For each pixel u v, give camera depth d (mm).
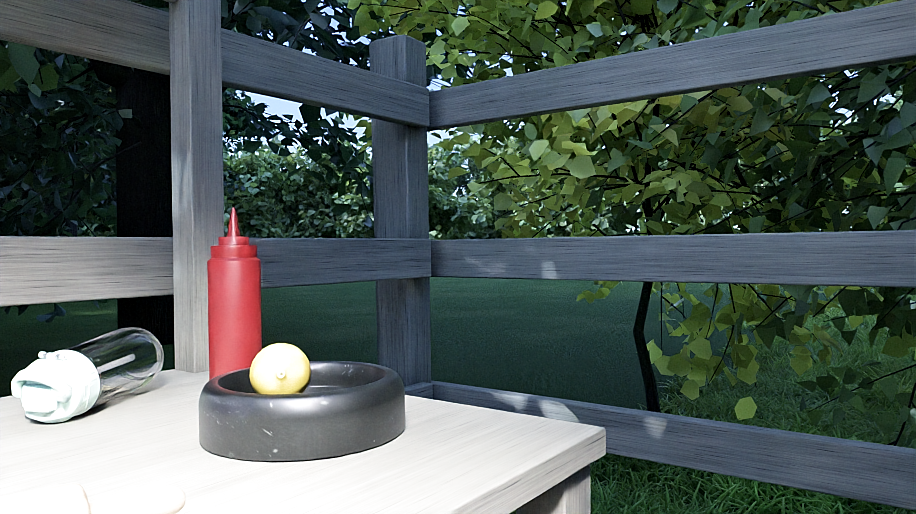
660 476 1902
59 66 5171
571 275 1357
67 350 658
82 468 504
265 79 1149
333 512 414
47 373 611
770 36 1126
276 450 510
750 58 1146
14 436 593
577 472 577
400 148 1493
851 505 1666
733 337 2393
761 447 1145
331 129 4633
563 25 2464
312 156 4672
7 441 578
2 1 831
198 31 894
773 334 1723
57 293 882
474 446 548
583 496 586
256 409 513
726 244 1175
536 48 2280
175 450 546
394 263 1413
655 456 1258
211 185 909
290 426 510
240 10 3456
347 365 663
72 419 651
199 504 430
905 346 2115
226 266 698
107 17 935
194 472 492
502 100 1449
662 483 1822
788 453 1120
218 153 918
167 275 1005
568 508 564
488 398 1484
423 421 628
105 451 546
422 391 1487
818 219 1886
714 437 1192
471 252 1506
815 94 1442
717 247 1184
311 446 513
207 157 905
